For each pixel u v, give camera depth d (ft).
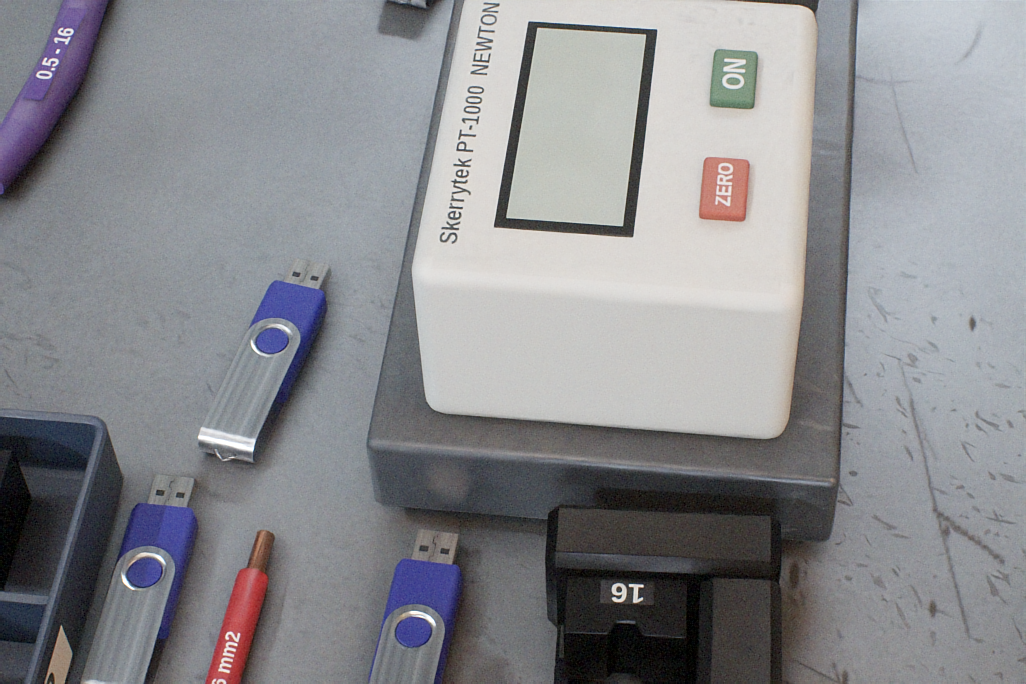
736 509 1.977
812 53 1.964
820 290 2.060
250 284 2.252
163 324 2.223
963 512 2.059
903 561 2.028
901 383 2.153
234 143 2.373
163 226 2.303
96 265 2.273
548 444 1.960
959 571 2.020
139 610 1.978
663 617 1.864
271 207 2.315
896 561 2.028
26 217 2.316
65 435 2.052
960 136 2.352
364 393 2.163
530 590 2.019
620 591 1.880
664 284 1.799
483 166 1.880
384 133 2.377
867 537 2.045
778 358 1.846
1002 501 2.066
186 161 2.359
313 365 2.186
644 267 1.807
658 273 1.803
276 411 2.149
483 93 1.933
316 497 2.089
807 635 1.983
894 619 1.991
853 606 2.000
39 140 2.344
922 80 2.404
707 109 1.914
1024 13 2.464
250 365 2.145
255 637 1.997
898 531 2.048
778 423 1.924
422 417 1.982
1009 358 2.168
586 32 1.973
